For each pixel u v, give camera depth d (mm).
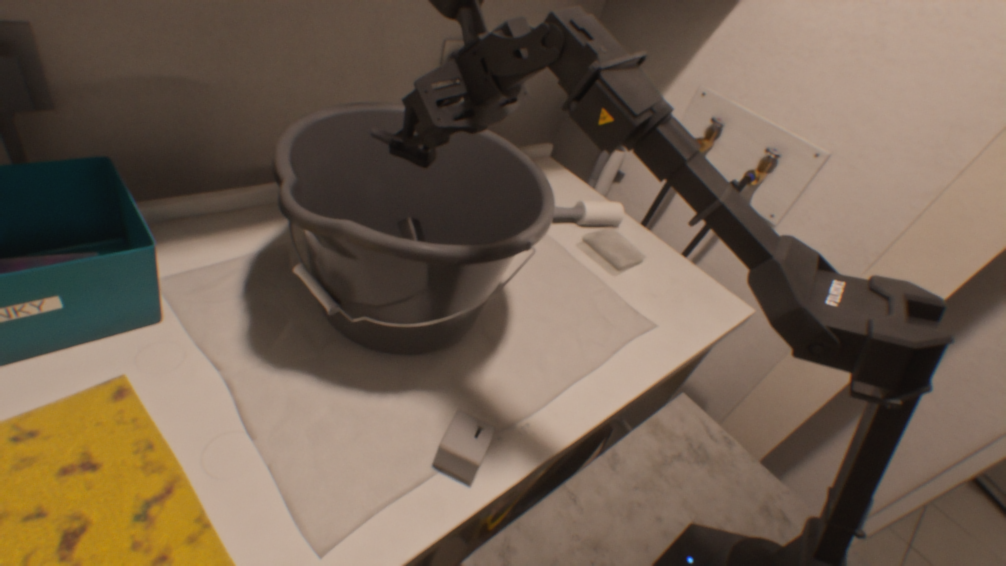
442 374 704
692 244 1191
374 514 541
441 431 636
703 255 1278
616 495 672
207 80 822
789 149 1065
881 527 1272
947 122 882
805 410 1145
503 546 584
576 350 809
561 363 779
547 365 768
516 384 725
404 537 533
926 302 372
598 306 909
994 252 846
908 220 957
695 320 956
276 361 650
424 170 798
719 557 577
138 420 550
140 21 721
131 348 613
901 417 377
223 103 860
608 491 673
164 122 822
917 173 929
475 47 449
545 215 617
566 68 399
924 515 1973
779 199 1106
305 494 538
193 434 556
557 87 1384
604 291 947
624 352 837
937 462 1158
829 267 420
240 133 911
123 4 698
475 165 778
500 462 627
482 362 739
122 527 475
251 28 815
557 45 392
